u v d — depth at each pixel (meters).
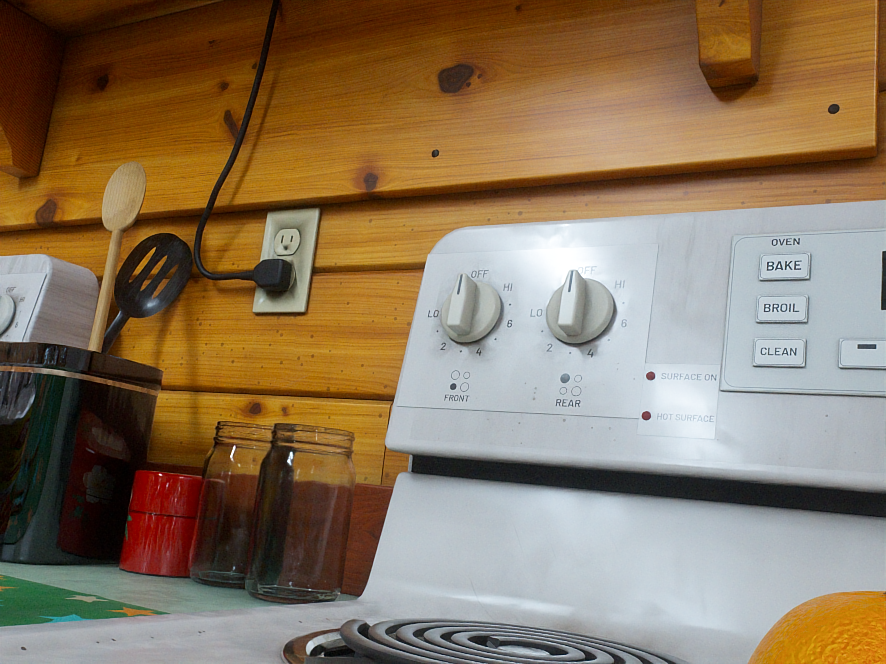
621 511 0.594
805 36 0.690
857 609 0.183
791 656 0.183
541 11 0.815
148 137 1.045
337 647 0.495
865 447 0.512
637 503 0.592
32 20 1.123
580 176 0.762
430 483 0.670
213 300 0.962
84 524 0.774
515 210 0.805
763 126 0.690
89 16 1.108
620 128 0.749
